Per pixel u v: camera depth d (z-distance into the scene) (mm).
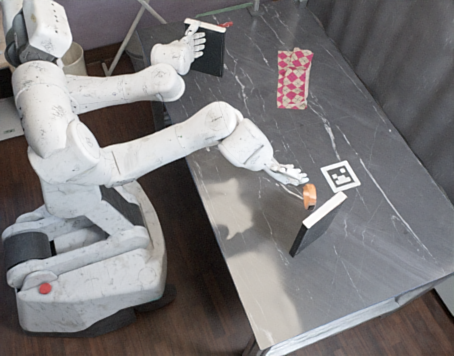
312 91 1542
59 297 1470
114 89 1159
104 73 2570
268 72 1584
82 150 757
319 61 1629
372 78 1529
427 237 1246
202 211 2096
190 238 2015
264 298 1127
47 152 747
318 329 1599
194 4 2577
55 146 746
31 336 1749
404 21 1294
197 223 2059
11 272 1431
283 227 1242
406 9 1272
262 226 1241
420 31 1234
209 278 1915
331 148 1406
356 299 1137
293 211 1272
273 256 1192
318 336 1585
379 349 1783
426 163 1372
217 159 1362
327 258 1196
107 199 1327
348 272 1177
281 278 1159
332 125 1460
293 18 1761
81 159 765
